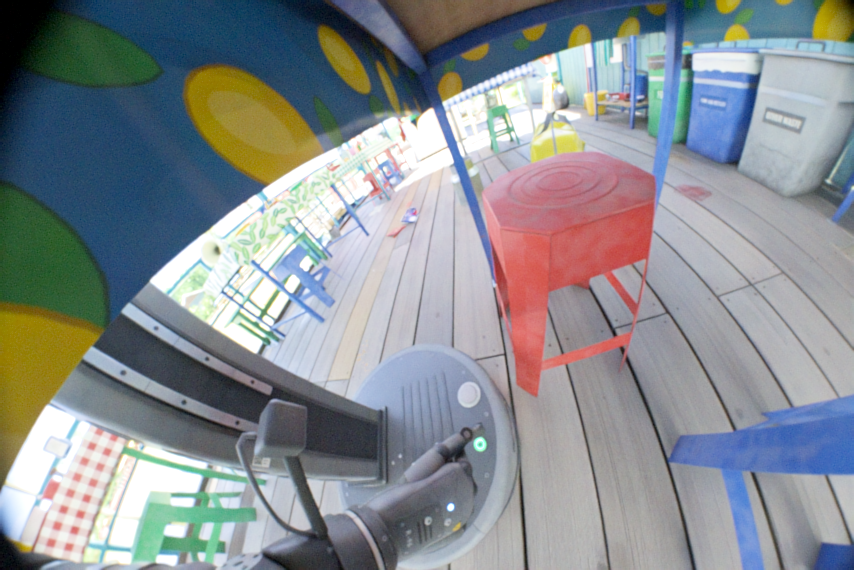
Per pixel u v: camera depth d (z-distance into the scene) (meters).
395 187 3.133
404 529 0.110
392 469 0.331
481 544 0.338
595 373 0.462
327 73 0.104
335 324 1.192
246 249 0.817
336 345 1.047
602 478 0.324
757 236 0.361
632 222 0.182
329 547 0.076
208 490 0.771
